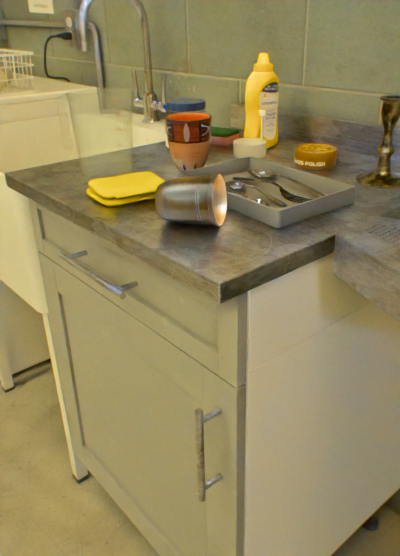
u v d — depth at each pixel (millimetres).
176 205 736
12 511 1412
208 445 814
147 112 1546
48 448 1606
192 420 846
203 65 1414
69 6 1836
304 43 1155
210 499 863
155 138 1473
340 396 909
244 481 797
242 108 1327
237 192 837
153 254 697
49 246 1072
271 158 1091
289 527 944
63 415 1406
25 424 1702
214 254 675
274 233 733
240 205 797
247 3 1238
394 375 1029
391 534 1323
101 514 1394
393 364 1009
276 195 869
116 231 758
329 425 917
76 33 1764
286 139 1241
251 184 926
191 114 1027
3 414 1747
